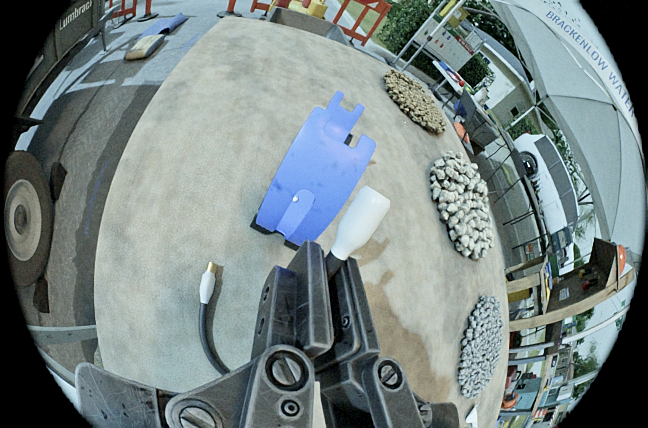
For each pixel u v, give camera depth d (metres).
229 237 0.166
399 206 0.271
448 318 0.228
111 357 0.061
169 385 0.082
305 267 0.059
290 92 0.280
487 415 0.160
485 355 0.212
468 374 0.184
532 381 1.001
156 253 0.129
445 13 1.755
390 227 0.248
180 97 0.197
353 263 0.071
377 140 0.315
